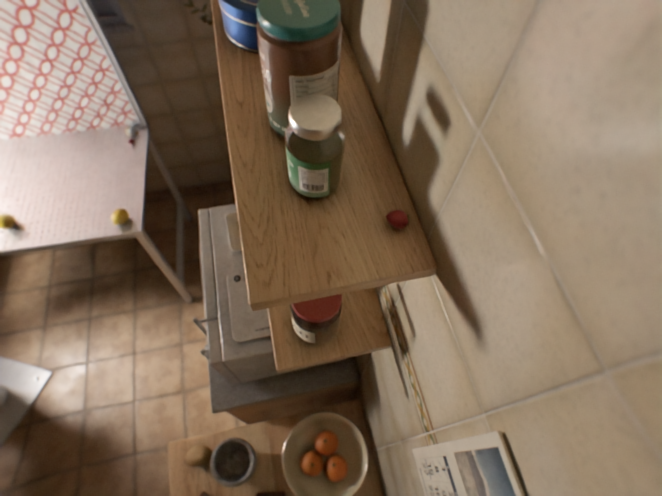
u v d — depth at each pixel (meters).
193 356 2.067
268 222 0.468
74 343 2.077
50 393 1.950
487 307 0.358
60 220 1.538
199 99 2.051
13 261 2.300
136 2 1.580
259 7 0.408
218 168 2.519
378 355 0.880
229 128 0.541
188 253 2.363
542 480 0.314
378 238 0.462
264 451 1.195
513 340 0.325
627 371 0.213
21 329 2.103
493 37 0.277
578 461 0.267
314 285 0.430
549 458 0.300
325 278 0.435
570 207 0.236
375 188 0.498
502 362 0.349
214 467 1.089
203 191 2.590
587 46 0.202
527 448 0.329
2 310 2.152
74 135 1.760
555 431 0.287
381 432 1.015
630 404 0.216
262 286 0.428
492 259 0.335
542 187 0.258
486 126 0.309
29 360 2.025
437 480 0.576
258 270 0.437
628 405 0.217
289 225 0.467
